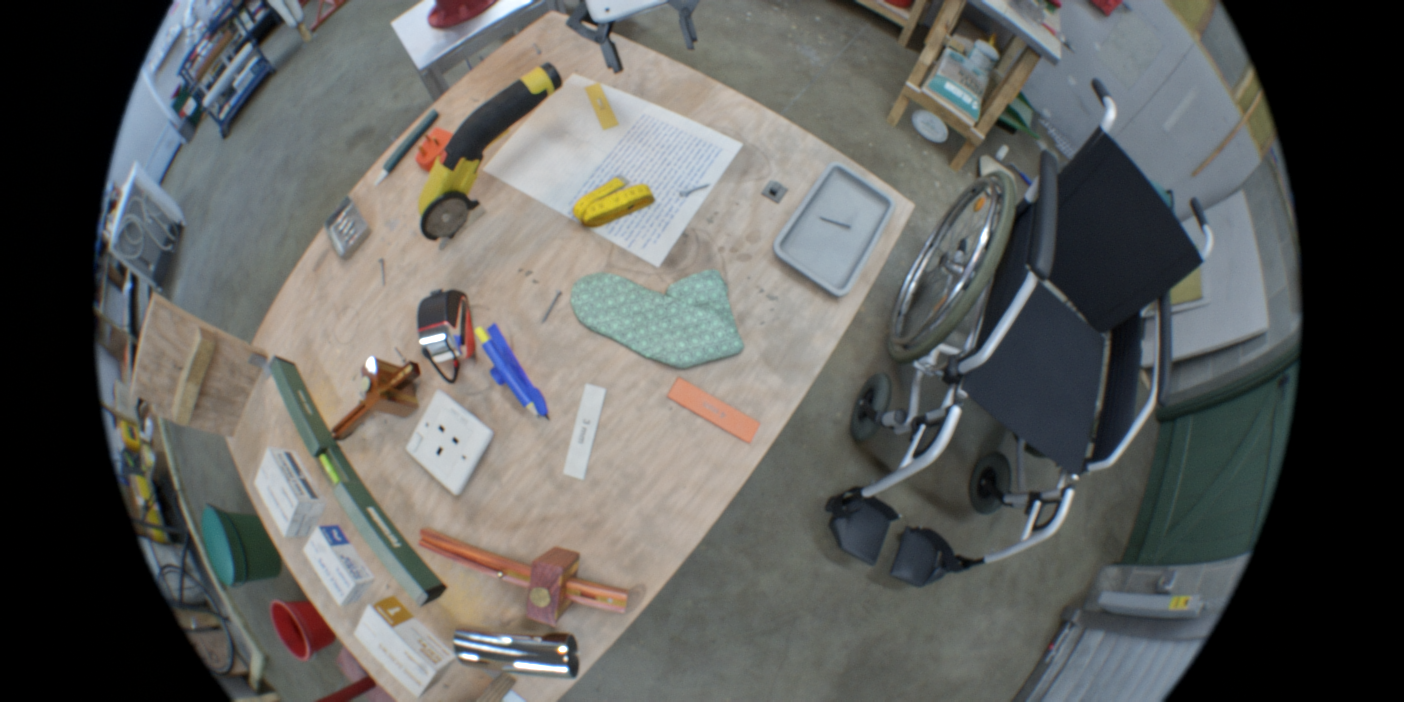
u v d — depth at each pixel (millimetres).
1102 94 533
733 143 570
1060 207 735
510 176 547
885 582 1082
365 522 352
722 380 472
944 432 741
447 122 582
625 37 1738
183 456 961
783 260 502
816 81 1676
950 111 1368
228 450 1050
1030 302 855
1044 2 913
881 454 1212
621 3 395
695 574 1094
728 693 962
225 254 1361
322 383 445
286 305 478
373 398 379
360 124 1595
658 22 1780
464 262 507
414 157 561
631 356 477
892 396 1269
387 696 819
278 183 1497
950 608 1038
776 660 1002
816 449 1216
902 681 954
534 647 303
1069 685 653
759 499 1168
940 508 1154
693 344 455
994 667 933
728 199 542
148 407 855
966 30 1581
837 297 505
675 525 421
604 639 375
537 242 517
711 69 1673
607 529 417
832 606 1061
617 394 463
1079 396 772
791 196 547
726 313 485
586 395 459
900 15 1676
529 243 516
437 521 406
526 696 340
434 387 456
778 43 1751
